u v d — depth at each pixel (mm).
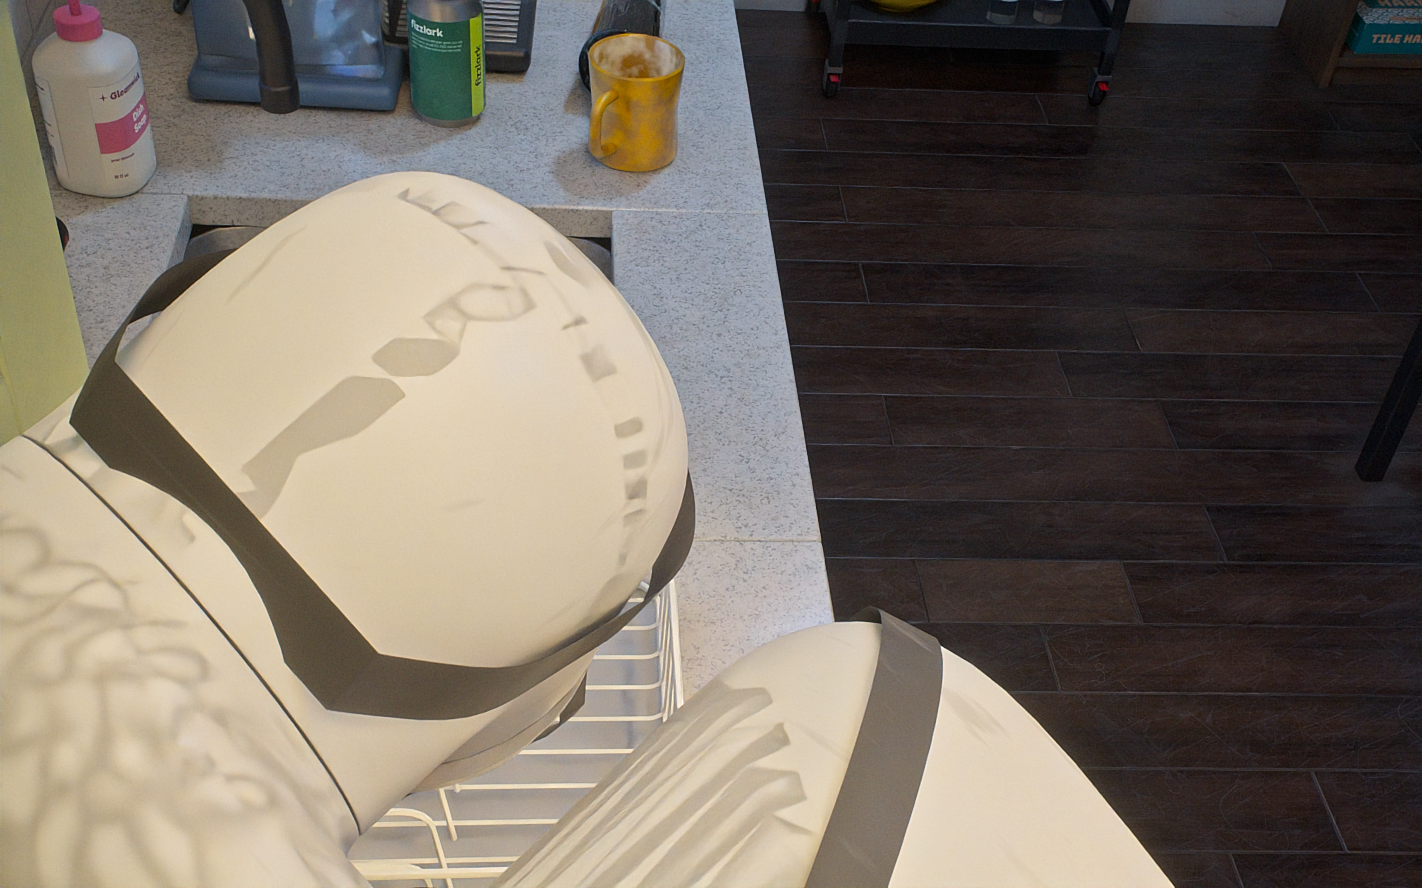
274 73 1107
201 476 216
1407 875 2111
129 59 1345
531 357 229
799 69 3565
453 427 222
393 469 220
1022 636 2361
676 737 241
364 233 233
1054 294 3007
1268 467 2686
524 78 1602
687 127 1558
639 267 1382
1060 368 2842
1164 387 2824
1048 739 246
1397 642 2415
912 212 3176
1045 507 2571
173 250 1353
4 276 399
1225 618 2422
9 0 1435
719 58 1664
